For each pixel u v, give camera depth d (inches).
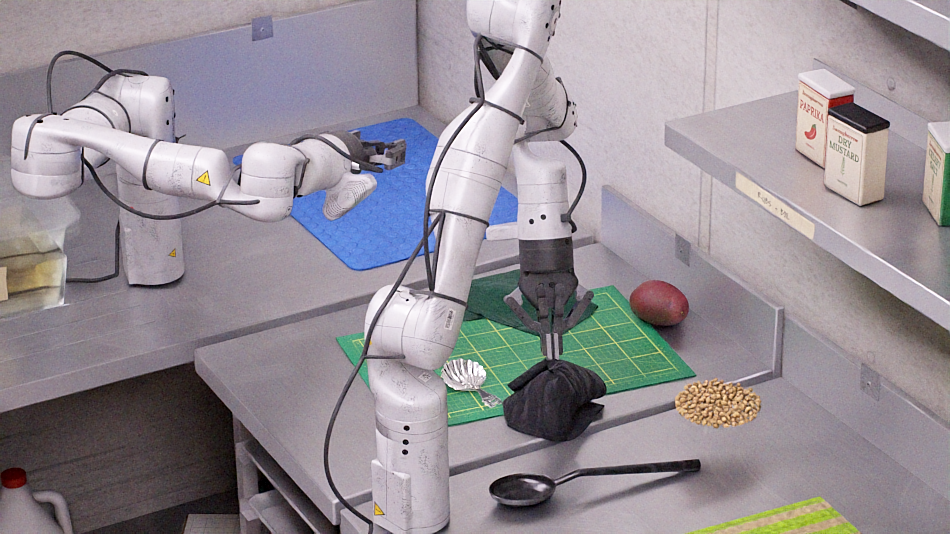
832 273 127.59
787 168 115.47
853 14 120.33
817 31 123.50
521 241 127.89
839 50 122.15
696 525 120.06
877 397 125.24
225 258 147.67
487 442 127.55
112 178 158.54
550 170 126.93
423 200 154.39
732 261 136.48
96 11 154.50
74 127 123.00
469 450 126.85
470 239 114.45
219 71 160.01
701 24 133.42
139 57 156.66
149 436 170.17
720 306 137.65
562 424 127.72
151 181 122.24
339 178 126.48
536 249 127.22
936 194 109.41
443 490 118.97
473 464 126.16
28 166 123.14
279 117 163.77
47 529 154.86
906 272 105.47
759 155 116.89
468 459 126.05
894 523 119.95
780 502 121.84
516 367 134.58
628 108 143.03
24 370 135.45
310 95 164.25
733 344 136.76
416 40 167.38
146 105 138.70
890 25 117.79
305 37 162.16
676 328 138.58
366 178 126.24
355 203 127.02
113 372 136.76
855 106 111.79
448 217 114.01
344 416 130.24
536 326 128.41
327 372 134.64
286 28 161.15
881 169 111.14
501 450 126.84
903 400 123.38
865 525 119.83
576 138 149.82
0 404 133.99
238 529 168.06
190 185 121.61
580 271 145.27
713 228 137.50
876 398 125.34
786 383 132.67
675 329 138.48
